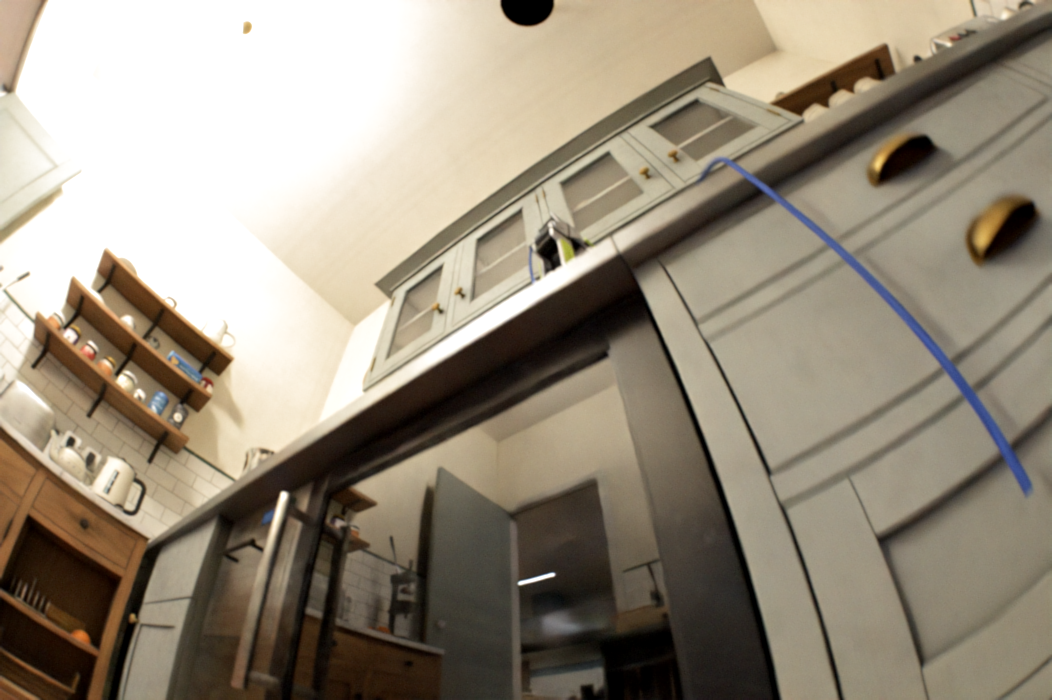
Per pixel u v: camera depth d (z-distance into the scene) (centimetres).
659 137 126.5
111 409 139.0
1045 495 9.1
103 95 174.3
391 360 145.9
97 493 104.2
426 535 75.2
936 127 25.2
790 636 16.1
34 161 114.7
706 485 28.1
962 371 16.5
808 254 30.2
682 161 108.2
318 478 67.3
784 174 36.9
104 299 153.1
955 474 14.2
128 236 175.8
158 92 188.2
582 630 66.8
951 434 15.5
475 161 239.3
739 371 28.9
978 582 10.4
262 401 217.5
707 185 40.8
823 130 33.4
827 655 14.1
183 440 151.6
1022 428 11.7
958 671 8.2
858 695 11.5
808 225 26.4
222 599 65.8
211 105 201.6
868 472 18.5
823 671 13.7
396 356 145.3
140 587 111.8
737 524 22.4
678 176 105.2
